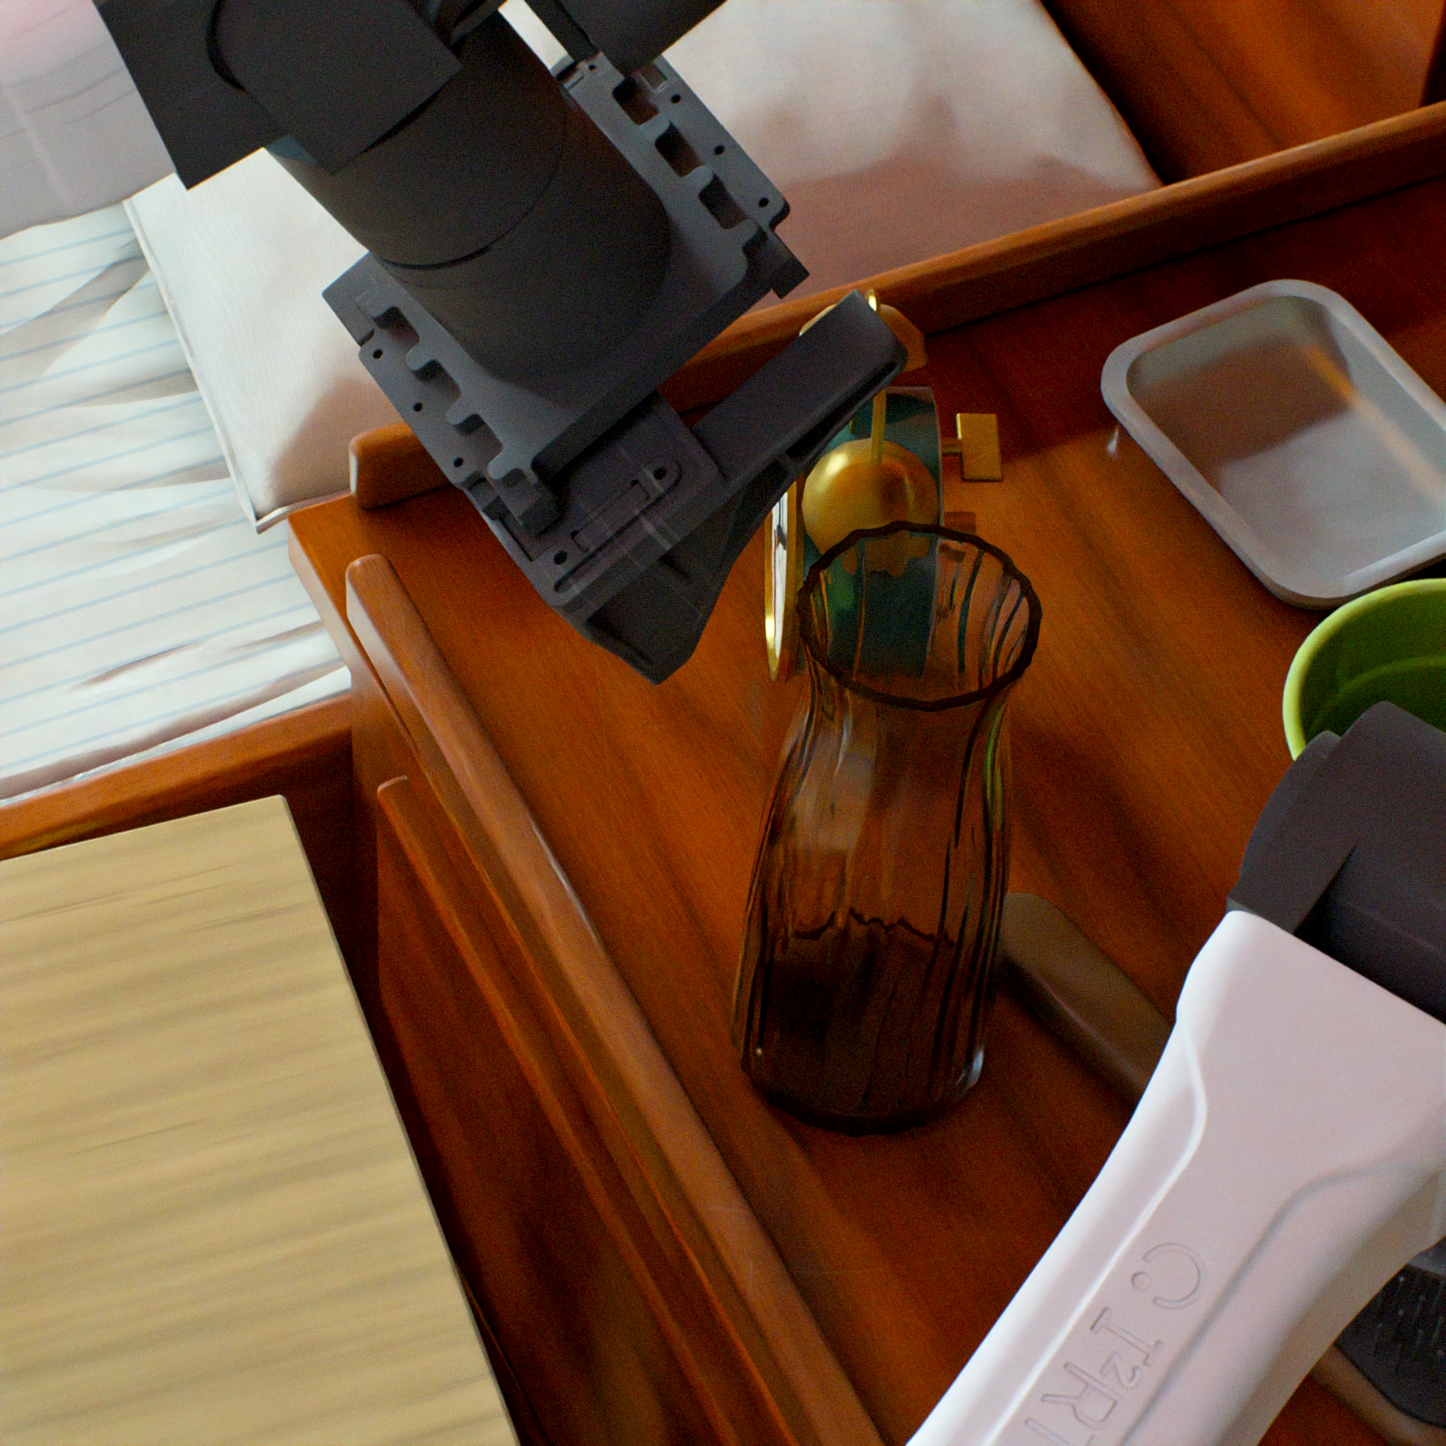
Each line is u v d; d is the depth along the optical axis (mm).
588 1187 1346
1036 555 1433
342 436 1570
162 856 1313
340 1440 1188
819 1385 1190
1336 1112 786
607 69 986
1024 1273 1253
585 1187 1347
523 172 899
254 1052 1269
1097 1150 1282
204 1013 1277
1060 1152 1281
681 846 1346
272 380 1575
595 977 1274
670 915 1329
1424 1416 1206
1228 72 1724
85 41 800
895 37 1669
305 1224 1232
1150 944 1332
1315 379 1489
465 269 914
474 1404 1197
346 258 1591
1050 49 1703
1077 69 1706
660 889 1335
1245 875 810
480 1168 1471
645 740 1373
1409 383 1464
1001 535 1438
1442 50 1571
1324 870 809
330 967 1290
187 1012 1277
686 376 1447
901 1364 1231
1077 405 1479
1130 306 1511
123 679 1596
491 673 1387
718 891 1336
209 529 1645
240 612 1622
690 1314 1315
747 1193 1265
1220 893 1347
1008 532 1439
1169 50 1766
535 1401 1506
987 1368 771
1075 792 1369
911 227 1642
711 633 1403
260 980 1285
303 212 1603
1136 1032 1288
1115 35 1807
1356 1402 1216
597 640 978
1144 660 1407
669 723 1378
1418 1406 1207
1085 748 1381
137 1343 1203
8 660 1600
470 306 929
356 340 1016
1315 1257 776
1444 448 1453
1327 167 1524
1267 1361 771
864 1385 1226
